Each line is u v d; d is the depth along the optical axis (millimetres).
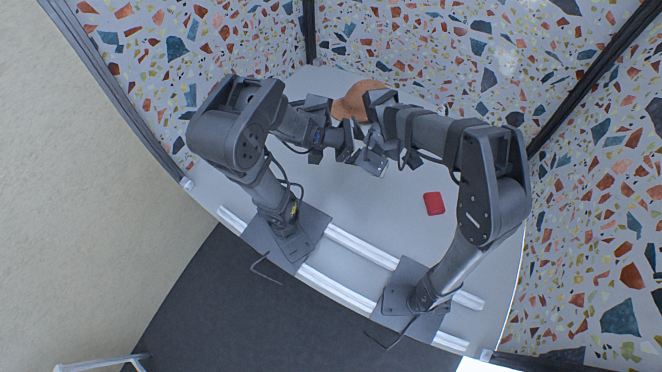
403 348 1136
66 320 475
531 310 365
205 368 1007
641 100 178
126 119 385
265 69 836
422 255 577
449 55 682
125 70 340
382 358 1109
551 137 572
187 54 490
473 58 627
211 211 645
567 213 385
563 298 278
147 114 469
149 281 1051
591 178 317
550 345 240
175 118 573
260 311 1277
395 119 378
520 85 571
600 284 198
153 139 496
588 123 357
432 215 637
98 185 596
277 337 1189
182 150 659
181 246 1278
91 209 584
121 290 827
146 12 301
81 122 440
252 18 615
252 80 263
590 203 302
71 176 460
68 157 430
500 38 497
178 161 661
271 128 313
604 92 291
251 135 240
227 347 1119
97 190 596
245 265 1439
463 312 480
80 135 453
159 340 1057
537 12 343
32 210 329
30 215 324
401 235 609
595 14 228
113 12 232
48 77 275
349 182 698
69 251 495
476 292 506
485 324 450
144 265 986
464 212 218
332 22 828
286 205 465
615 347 119
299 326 1236
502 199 182
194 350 1069
